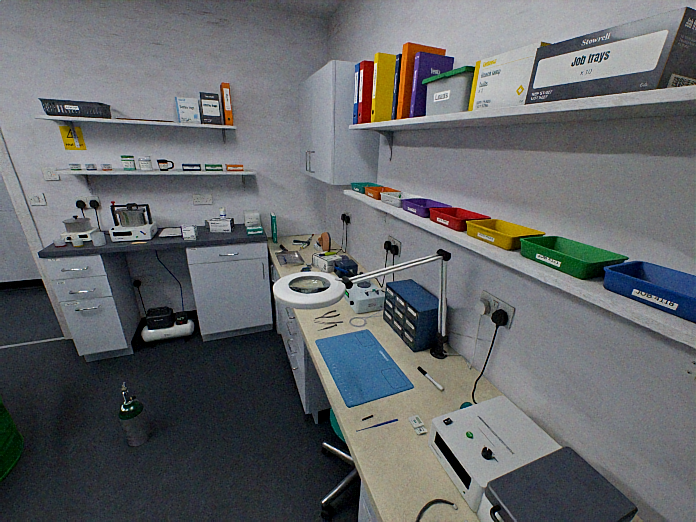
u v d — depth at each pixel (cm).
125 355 232.6
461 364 123.2
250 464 157.8
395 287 141.6
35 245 217.6
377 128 143.8
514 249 78.7
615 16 67.9
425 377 115.5
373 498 75.3
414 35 135.7
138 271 249.8
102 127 208.5
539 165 88.0
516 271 99.1
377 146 176.4
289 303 84.8
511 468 73.4
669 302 49.3
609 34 52.9
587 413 82.8
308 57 238.0
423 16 128.6
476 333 114.9
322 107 173.7
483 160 106.9
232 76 224.7
